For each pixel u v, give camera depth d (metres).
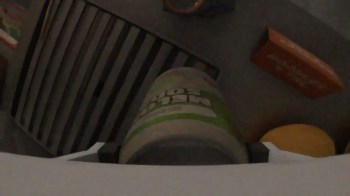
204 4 0.183
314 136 0.185
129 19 0.243
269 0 0.227
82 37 0.259
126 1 0.263
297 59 0.185
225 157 0.088
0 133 0.267
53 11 0.265
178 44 0.235
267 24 0.232
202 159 0.089
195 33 0.251
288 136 0.193
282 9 0.225
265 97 0.242
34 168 0.060
